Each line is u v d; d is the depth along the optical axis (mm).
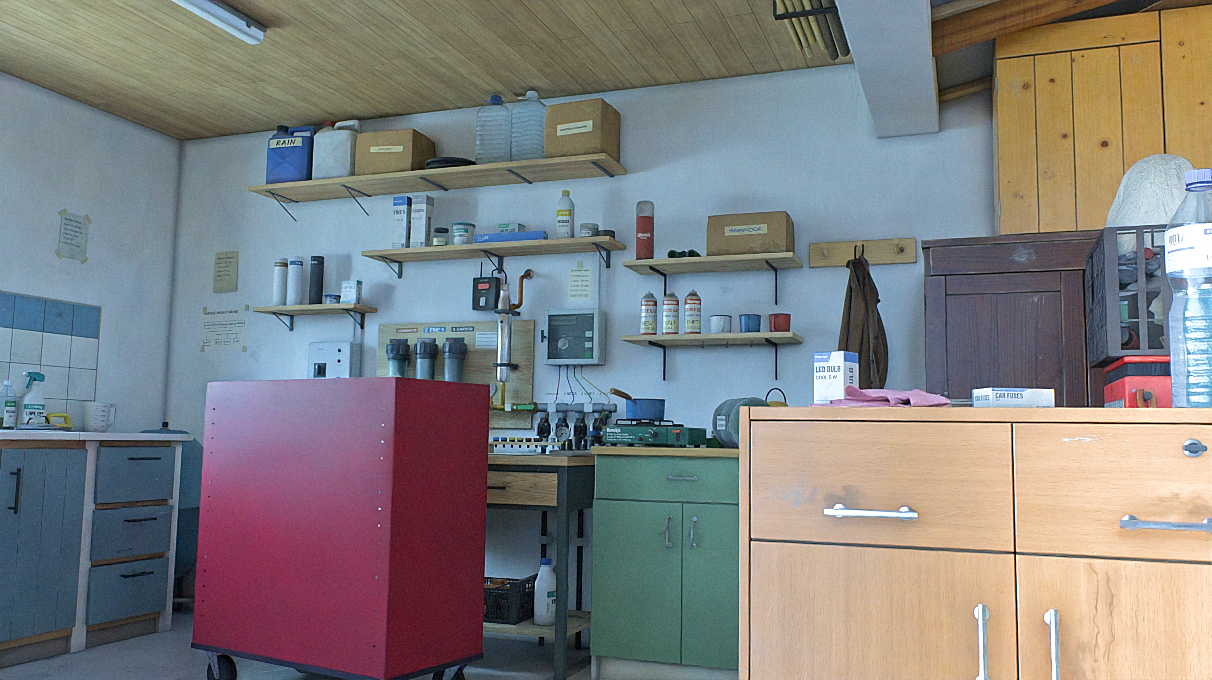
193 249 5116
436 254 4440
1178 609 1302
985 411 1409
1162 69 3053
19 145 4323
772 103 4102
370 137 4497
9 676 3495
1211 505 1301
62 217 4519
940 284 3221
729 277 4091
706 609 3430
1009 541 1382
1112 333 2261
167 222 5114
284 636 3109
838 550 1462
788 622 1477
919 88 3370
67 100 4558
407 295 4632
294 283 4697
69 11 3628
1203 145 2991
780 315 3805
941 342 3201
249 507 3255
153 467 4244
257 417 3277
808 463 1490
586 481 3808
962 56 3506
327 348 4646
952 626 1397
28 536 3676
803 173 4026
